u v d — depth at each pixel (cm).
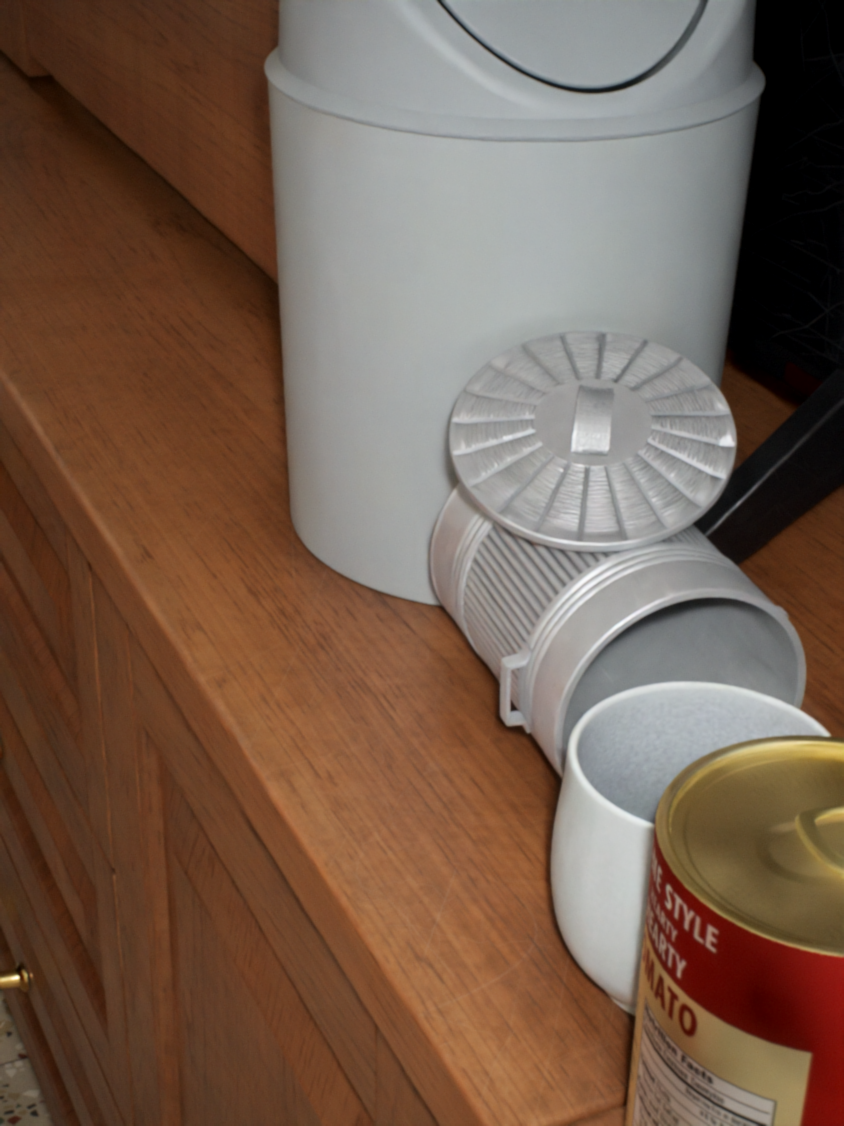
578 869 49.8
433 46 61.6
